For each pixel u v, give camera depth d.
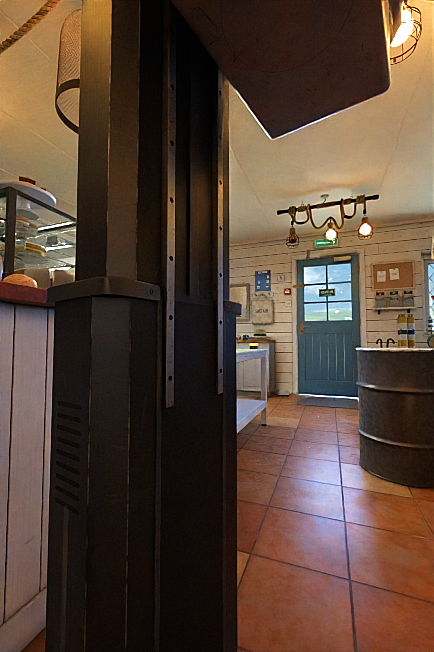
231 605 0.373
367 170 2.636
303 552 1.077
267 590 0.913
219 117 0.376
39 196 1.580
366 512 1.328
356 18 0.287
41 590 0.797
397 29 0.480
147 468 0.265
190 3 0.275
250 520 1.270
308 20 0.289
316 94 0.376
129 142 0.272
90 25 0.294
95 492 0.242
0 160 2.423
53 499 0.270
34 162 2.457
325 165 2.549
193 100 0.341
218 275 0.363
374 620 0.814
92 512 0.241
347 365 4.066
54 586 0.263
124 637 0.240
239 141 2.217
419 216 3.709
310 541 1.136
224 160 0.400
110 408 0.247
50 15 1.328
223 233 0.392
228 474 0.376
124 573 0.243
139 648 0.251
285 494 1.485
